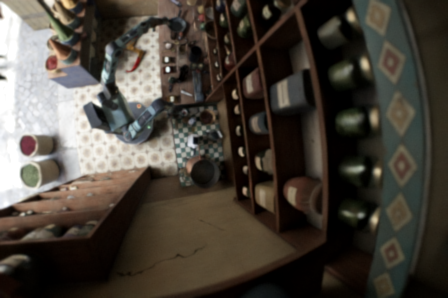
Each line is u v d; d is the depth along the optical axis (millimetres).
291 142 694
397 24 187
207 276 503
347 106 454
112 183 1477
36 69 1690
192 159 1583
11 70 1538
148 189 1763
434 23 207
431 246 250
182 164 1762
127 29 2141
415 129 198
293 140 698
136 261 585
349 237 475
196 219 978
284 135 682
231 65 1044
